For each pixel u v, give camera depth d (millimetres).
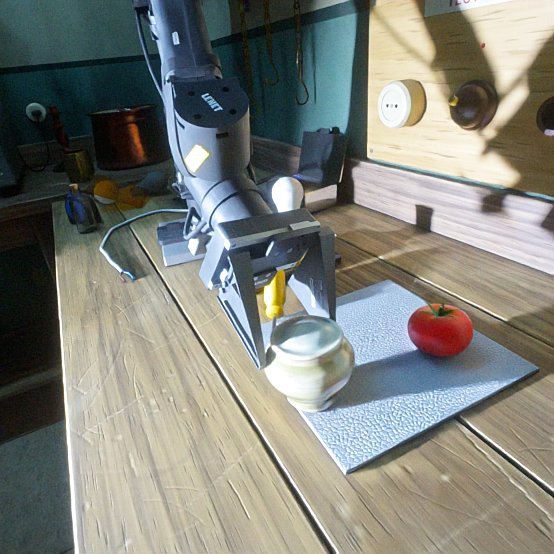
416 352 402
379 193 756
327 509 275
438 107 581
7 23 1418
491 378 361
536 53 447
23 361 1478
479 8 488
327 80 824
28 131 1566
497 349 393
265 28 977
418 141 632
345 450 310
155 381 409
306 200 783
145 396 391
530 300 467
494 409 335
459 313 377
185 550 261
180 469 315
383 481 289
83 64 1565
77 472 322
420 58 583
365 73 723
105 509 292
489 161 535
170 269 640
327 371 311
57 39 1499
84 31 1527
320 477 297
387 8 609
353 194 828
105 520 284
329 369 312
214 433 343
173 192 1065
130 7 1565
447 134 581
